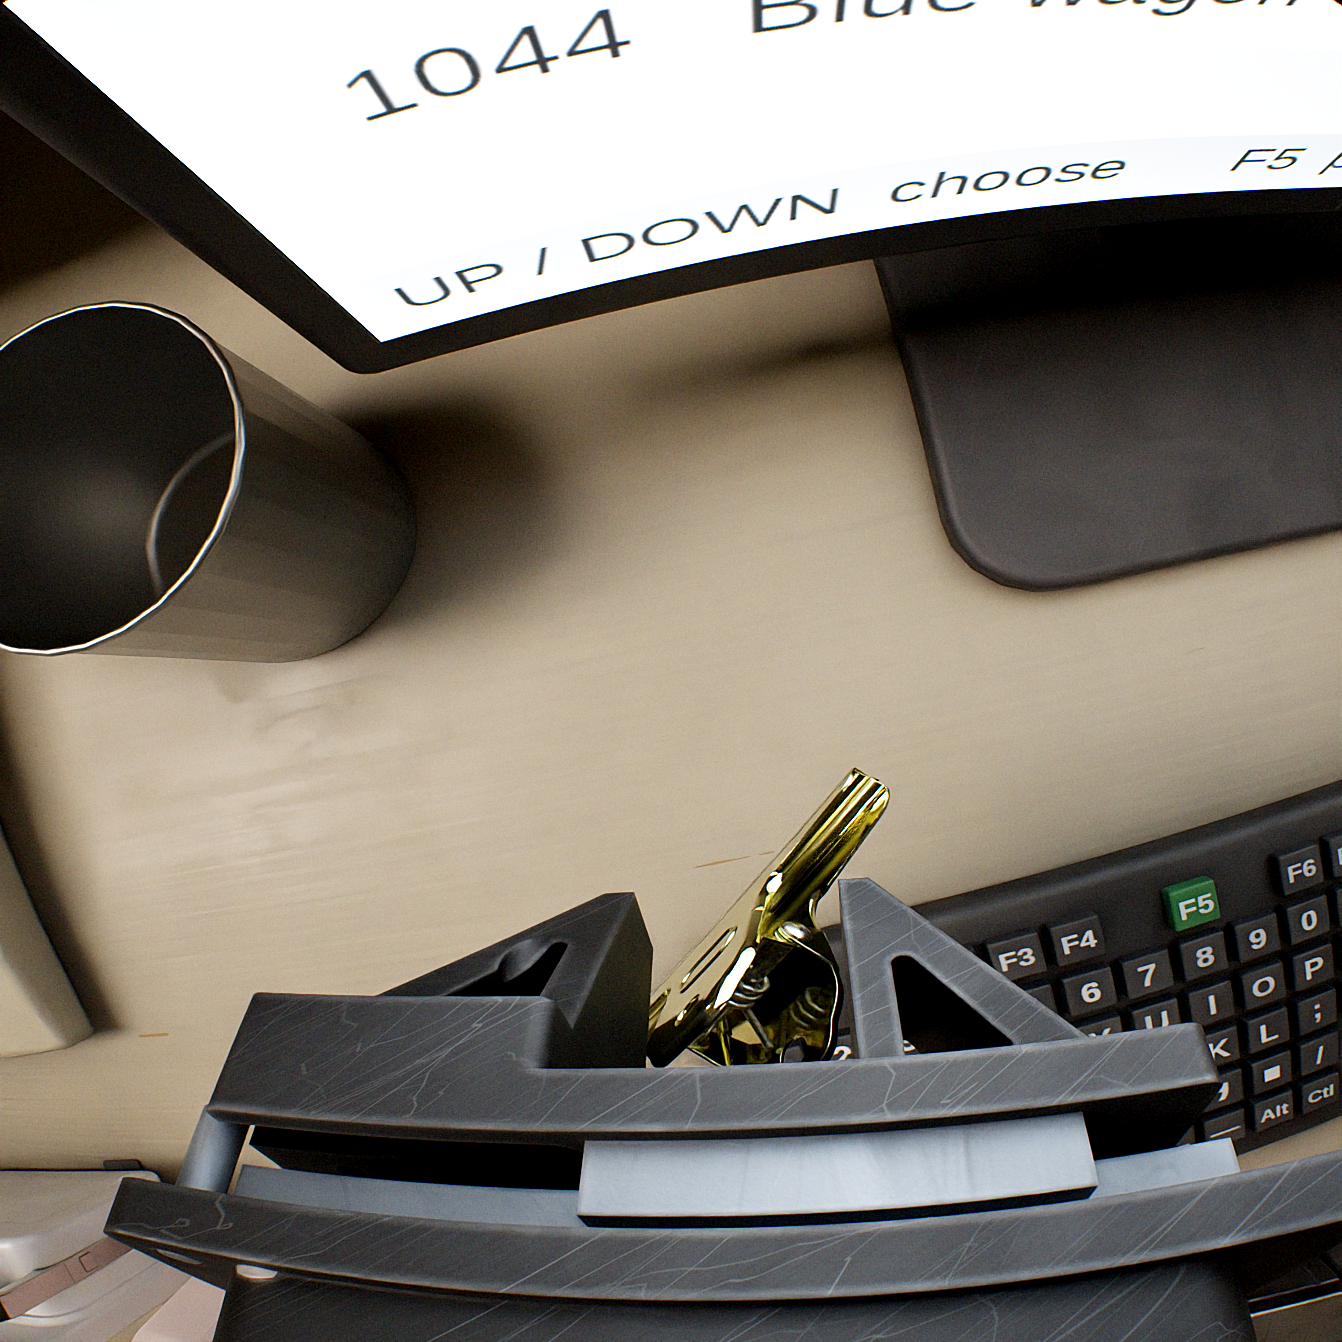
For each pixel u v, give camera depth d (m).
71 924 0.317
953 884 0.289
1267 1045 0.259
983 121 0.131
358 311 0.163
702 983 0.119
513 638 0.302
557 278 0.169
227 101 0.091
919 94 0.121
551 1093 0.075
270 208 0.120
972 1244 0.057
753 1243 0.060
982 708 0.289
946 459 0.277
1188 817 0.282
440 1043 0.081
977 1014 0.102
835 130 0.130
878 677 0.292
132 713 0.314
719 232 0.162
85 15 0.066
